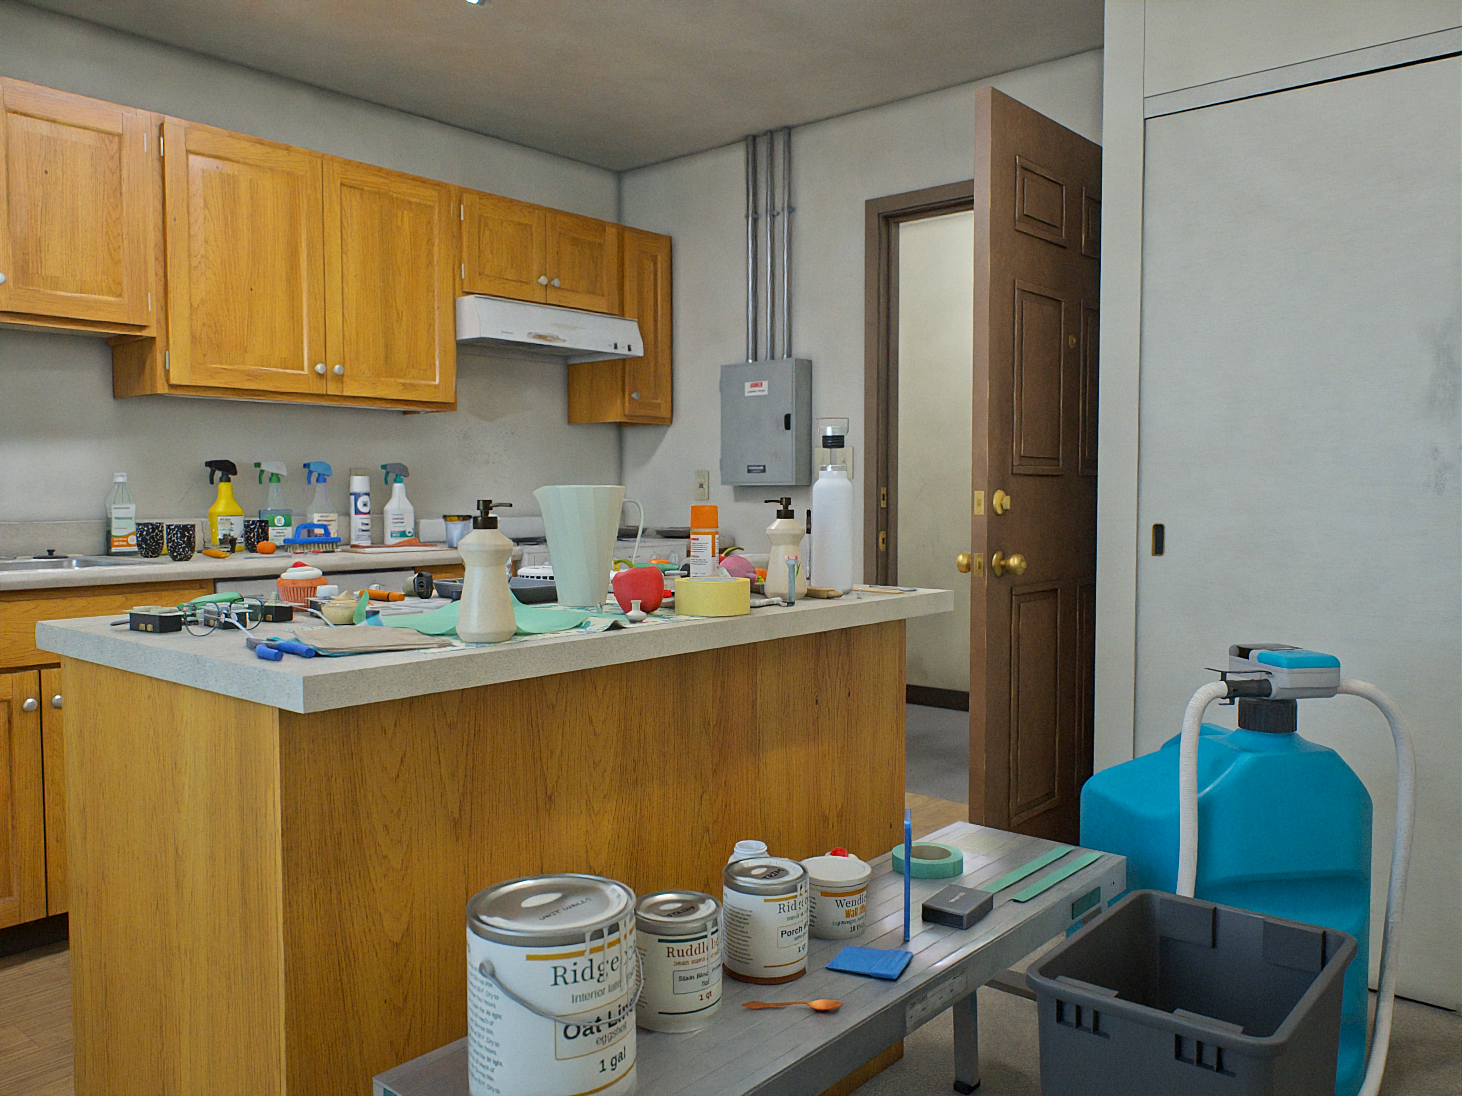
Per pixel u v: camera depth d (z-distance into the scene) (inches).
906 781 171.04
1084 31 132.31
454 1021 56.17
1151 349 109.30
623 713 64.22
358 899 51.95
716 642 64.63
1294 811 76.21
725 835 71.21
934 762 182.93
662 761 66.73
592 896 46.26
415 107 158.22
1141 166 108.83
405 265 146.64
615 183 190.95
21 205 113.65
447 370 151.90
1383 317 96.50
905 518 232.21
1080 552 125.06
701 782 69.36
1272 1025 54.96
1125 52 109.40
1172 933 57.51
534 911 44.71
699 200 180.07
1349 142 97.65
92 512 131.26
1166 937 58.18
